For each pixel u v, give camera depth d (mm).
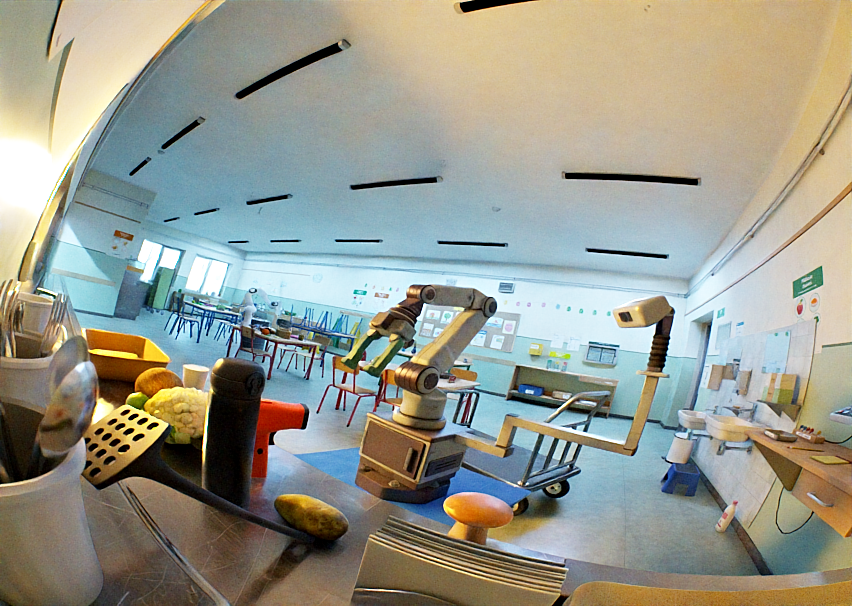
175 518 240
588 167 2647
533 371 5974
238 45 1496
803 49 567
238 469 320
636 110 1709
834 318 951
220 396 324
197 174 4141
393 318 657
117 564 87
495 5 1064
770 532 733
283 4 1136
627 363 5244
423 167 3317
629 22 984
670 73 1255
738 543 894
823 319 1054
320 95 2176
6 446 71
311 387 4097
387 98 2167
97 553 86
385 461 702
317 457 804
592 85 1602
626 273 5633
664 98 1492
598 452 2938
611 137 2111
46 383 115
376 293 8036
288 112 2453
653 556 972
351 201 4715
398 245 6995
